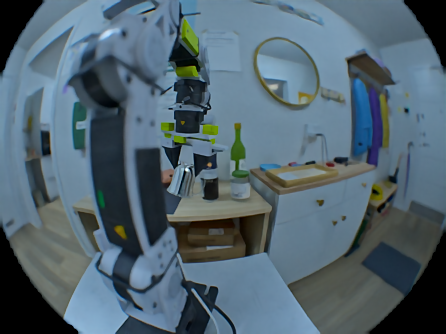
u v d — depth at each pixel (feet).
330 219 1.850
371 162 3.231
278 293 0.571
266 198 1.907
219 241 1.805
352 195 1.902
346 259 2.300
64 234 2.487
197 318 0.395
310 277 2.215
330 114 2.888
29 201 1.616
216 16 2.190
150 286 0.243
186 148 2.452
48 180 4.004
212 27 2.223
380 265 1.295
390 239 1.897
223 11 2.190
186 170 1.119
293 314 0.368
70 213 2.089
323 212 1.780
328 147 2.977
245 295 0.596
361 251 2.279
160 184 0.400
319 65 2.699
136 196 0.303
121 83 0.249
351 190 1.872
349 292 1.189
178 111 0.987
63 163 1.971
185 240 1.924
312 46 2.614
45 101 3.512
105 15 0.229
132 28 0.220
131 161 0.297
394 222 2.474
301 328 0.238
